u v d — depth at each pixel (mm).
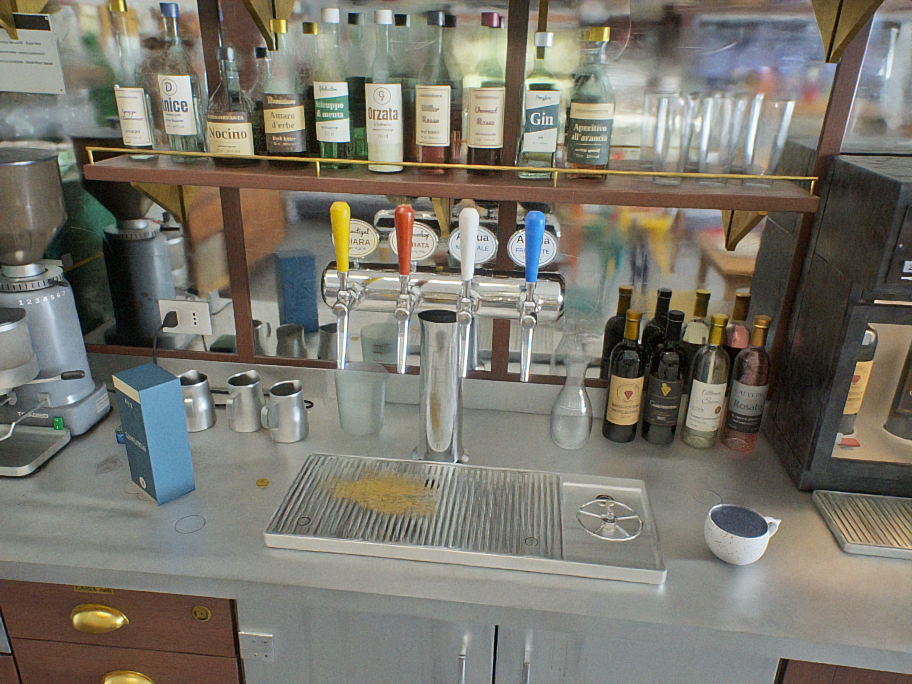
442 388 1373
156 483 1293
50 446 1470
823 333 1323
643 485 1368
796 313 1458
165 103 1358
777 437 1517
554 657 1160
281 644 1218
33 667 1306
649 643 1125
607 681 1166
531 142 1300
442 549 1171
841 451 1432
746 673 1126
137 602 1216
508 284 1283
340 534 1204
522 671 1180
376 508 1273
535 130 1292
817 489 1387
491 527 1264
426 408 1402
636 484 1378
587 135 1284
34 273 1434
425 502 1291
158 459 1282
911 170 1196
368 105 1321
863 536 1274
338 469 1423
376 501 1291
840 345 1256
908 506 1361
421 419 1426
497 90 1282
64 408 1495
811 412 1353
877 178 1164
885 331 1437
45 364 1463
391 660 1204
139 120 1385
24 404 1486
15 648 1291
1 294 1403
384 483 1344
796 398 1429
